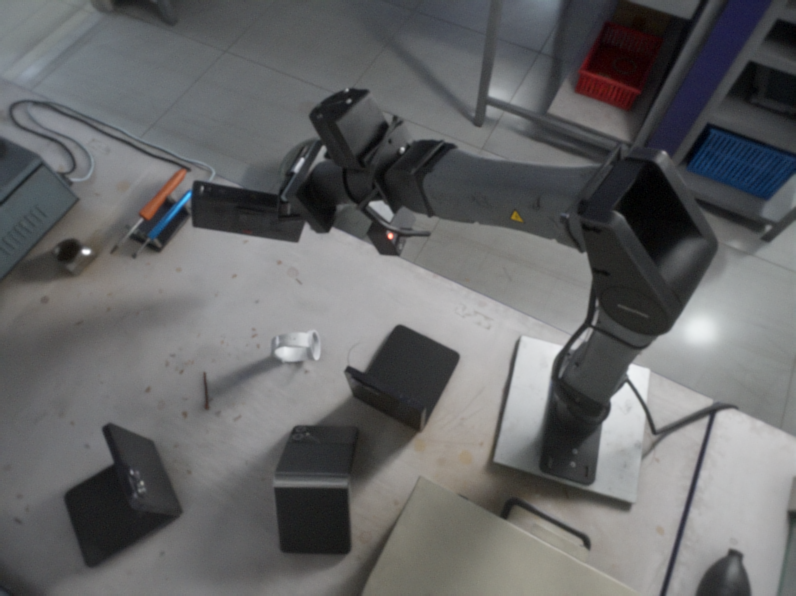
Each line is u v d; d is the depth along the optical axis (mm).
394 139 552
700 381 1555
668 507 699
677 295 384
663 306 379
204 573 670
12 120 1030
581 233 398
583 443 718
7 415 765
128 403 771
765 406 1519
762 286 1694
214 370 793
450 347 805
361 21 2298
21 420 761
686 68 1434
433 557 519
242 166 1940
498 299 1683
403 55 2196
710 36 1296
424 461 730
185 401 772
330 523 655
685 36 2022
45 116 1033
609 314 431
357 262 874
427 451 736
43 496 714
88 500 701
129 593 660
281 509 650
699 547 677
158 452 739
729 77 1381
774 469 719
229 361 799
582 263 1739
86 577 669
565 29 2260
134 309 840
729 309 1659
